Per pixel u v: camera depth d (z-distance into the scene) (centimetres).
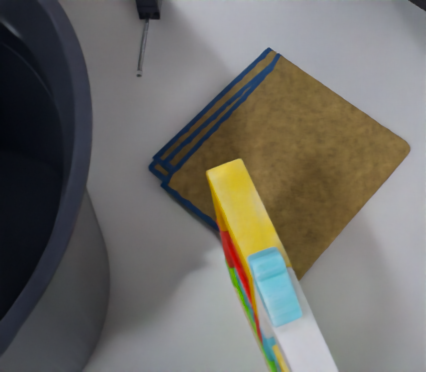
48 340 45.4
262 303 39.1
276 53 69.0
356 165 63.5
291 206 61.8
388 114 66.7
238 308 58.5
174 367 56.1
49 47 44.4
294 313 38.1
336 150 64.2
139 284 59.2
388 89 67.9
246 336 57.4
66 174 40.8
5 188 62.4
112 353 56.4
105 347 56.6
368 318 58.2
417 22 71.3
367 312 58.4
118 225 61.5
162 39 70.1
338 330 57.7
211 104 66.5
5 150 63.7
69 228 37.2
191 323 57.8
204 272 59.8
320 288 59.3
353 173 63.2
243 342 57.2
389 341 57.3
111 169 63.9
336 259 60.5
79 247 46.6
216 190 43.0
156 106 66.8
